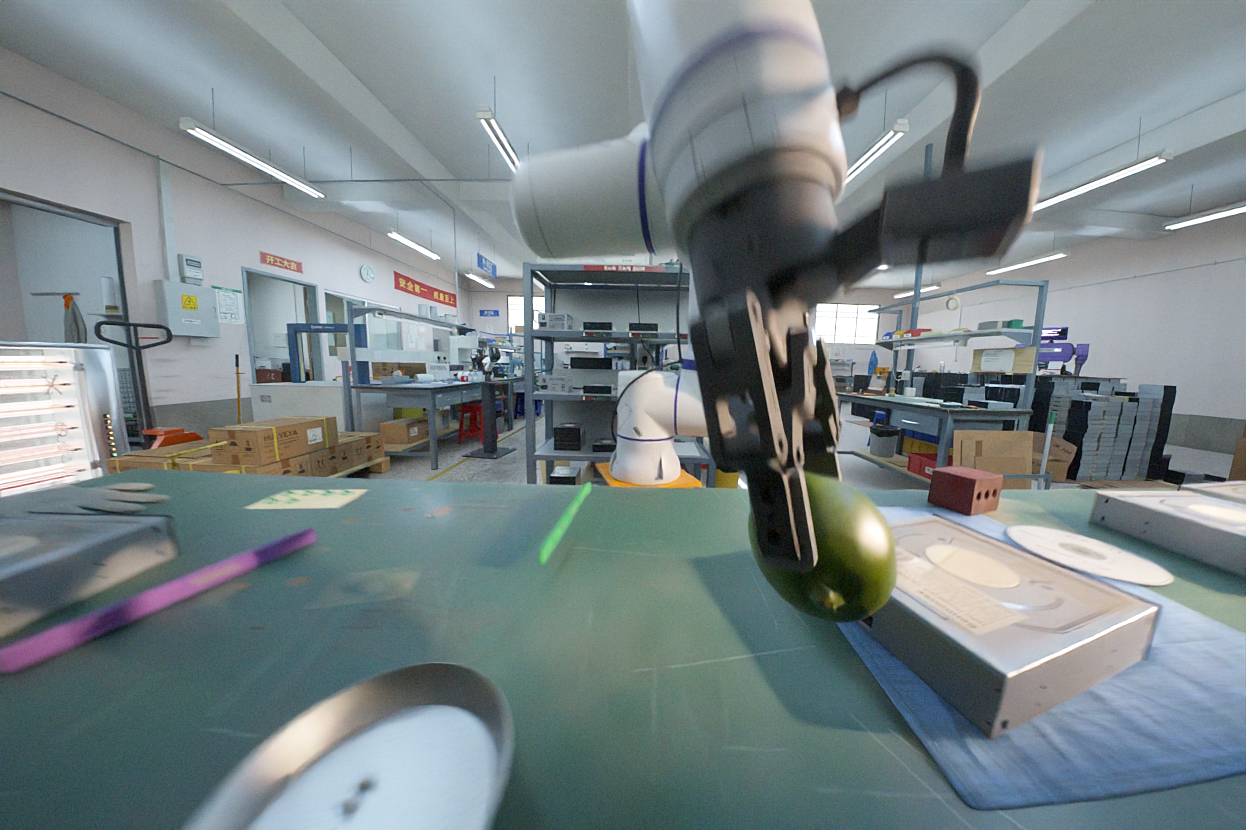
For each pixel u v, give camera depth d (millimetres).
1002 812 125
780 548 119
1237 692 161
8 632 186
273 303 6637
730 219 143
